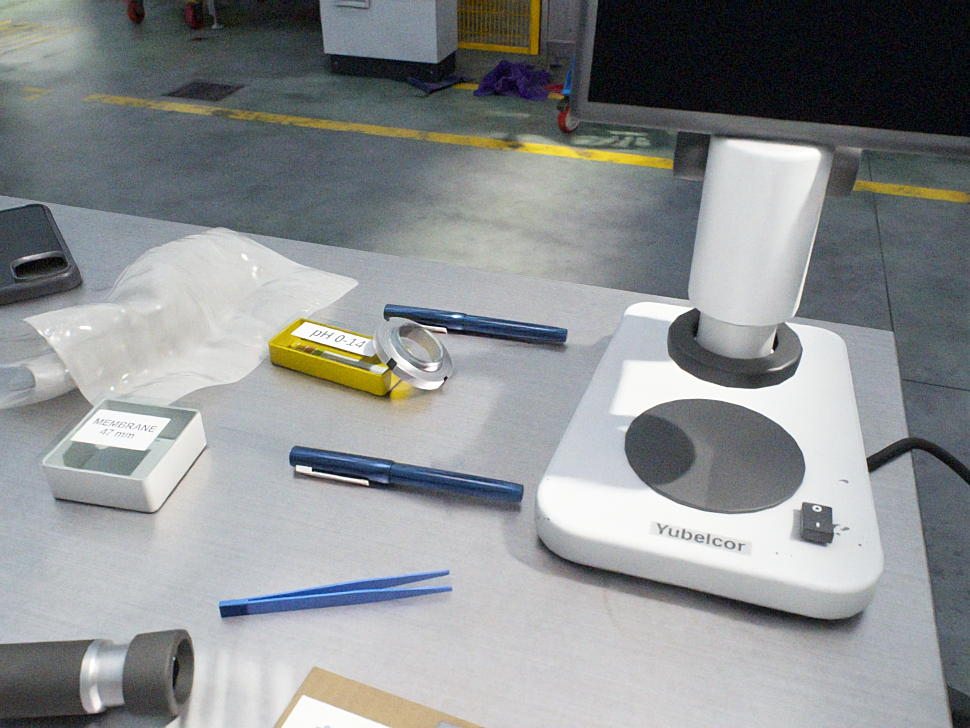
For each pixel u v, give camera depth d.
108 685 0.368
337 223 2.827
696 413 0.517
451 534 0.478
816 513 0.441
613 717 0.385
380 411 0.571
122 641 0.417
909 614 0.434
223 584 0.447
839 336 0.597
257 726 0.379
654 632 0.424
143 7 5.156
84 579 0.449
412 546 0.470
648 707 0.389
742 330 0.424
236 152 3.363
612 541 0.435
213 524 0.483
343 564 0.459
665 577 0.436
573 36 4.119
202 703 0.389
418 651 0.413
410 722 0.378
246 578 0.451
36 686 0.365
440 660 0.409
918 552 0.469
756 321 0.412
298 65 4.404
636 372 0.558
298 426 0.557
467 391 0.591
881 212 2.927
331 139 3.493
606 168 3.248
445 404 0.578
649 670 0.405
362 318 0.670
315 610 0.433
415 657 0.411
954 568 1.595
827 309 2.382
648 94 0.383
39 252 0.733
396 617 0.430
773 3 0.356
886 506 0.499
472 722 0.382
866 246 2.710
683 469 0.475
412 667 0.406
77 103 3.860
